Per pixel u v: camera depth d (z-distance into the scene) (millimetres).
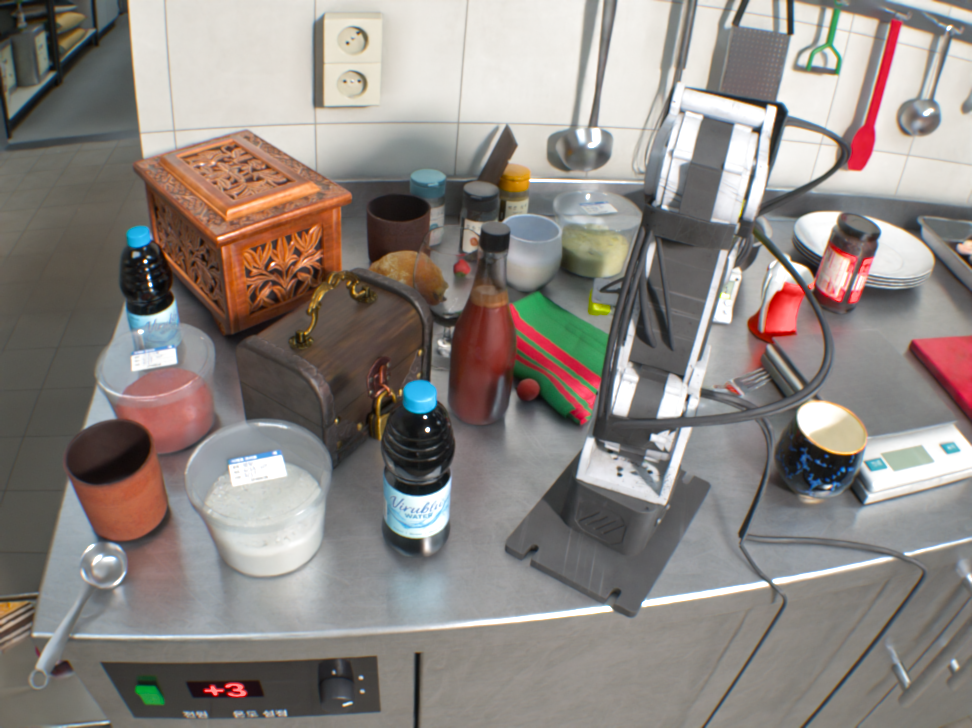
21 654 1340
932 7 1029
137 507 595
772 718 924
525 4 962
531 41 997
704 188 477
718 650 746
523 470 736
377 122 1034
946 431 786
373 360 712
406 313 751
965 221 1266
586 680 730
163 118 966
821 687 892
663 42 1025
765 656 783
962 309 1076
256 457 604
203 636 558
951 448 760
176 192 816
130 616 560
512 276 953
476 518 684
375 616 593
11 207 2818
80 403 1957
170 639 552
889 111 1146
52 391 1980
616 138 1112
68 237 2645
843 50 1066
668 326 561
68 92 3972
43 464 1765
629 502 624
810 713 950
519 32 986
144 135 974
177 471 690
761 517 710
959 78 1120
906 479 724
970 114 1169
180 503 660
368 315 733
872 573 680
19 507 1645
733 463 766
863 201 1234
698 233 493
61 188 2966
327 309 736
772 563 665
